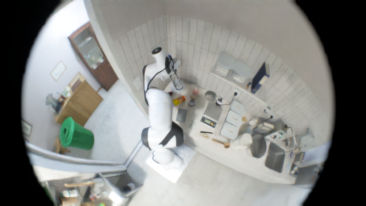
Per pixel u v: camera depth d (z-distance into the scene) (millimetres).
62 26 598
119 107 2171
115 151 1730
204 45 810
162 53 552
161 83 1358
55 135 1287
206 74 1086
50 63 766
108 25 385
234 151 945
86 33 1229
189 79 1312
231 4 392
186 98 1235
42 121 855
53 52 727
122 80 822
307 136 532
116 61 596
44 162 199
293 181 576
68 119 1230
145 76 575
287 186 1059
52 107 1008
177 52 1044
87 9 232
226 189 1396
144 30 646
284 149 879
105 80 2122
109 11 323
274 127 835
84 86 1568
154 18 639
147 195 1375
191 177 1552
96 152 1678
